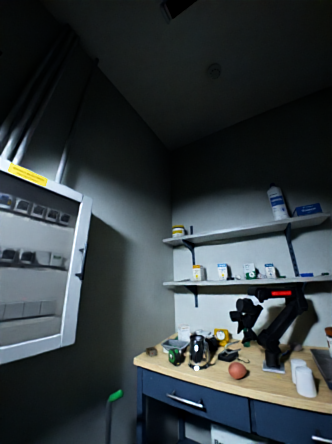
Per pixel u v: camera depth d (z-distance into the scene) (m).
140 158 1.289
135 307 0.927
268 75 1.095
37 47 0.675
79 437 0.518
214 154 1.531
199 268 1.156
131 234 1.027
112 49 0.949
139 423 0.701
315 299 0.865
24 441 0.394
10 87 0.561
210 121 1.486
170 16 0.770
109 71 1.071
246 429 0.507
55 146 0.694
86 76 0.928
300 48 0.925
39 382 0.472
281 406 0.483
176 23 0.840
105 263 0.813
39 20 0.698
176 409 1.036
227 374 0.632
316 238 0.947
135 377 0.810
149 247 1.164
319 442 0.404
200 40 0.917
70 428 0.504
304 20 0.793
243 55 0.986
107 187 0.926
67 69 0.812
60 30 0.804
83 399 0.570
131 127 1.261
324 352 0.643
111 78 1.115
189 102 1.310
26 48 0.630
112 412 0.653
